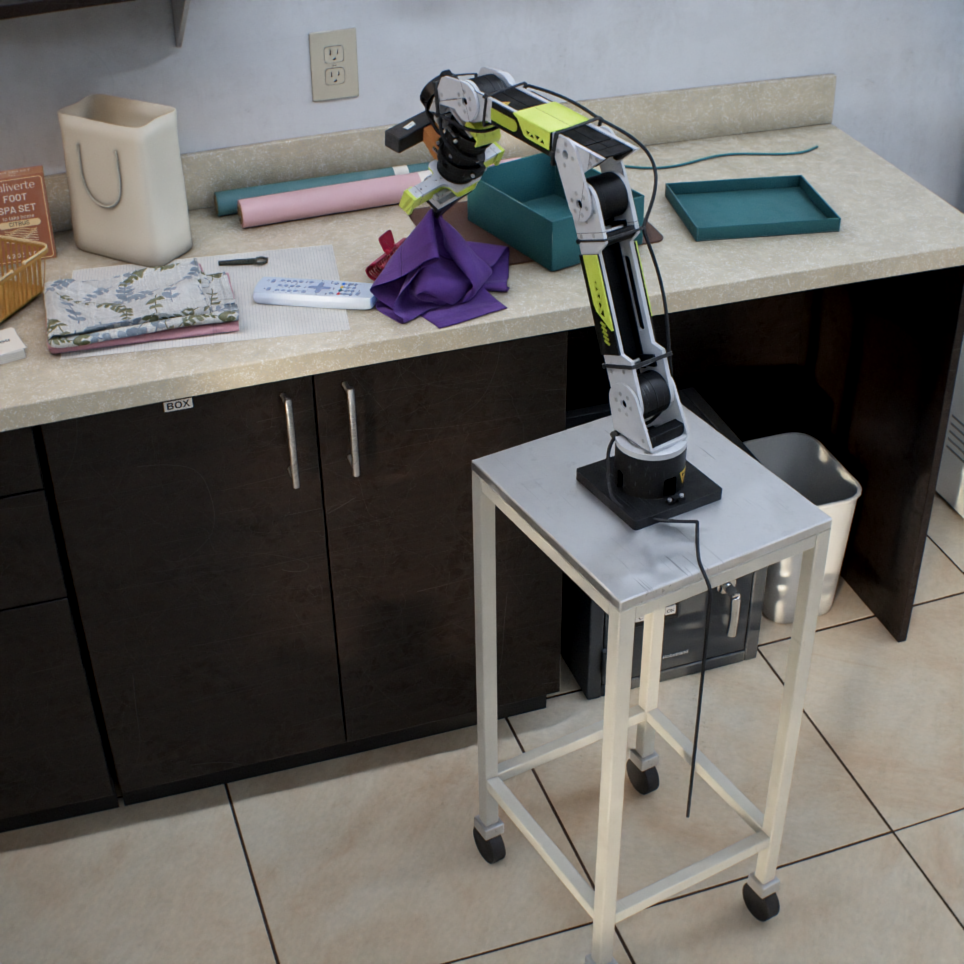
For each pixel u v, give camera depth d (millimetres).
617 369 1902
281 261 2343
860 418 2926
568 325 2221
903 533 2850
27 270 2256
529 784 2637
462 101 1958
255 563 2312
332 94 2503
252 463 2212
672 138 2756
